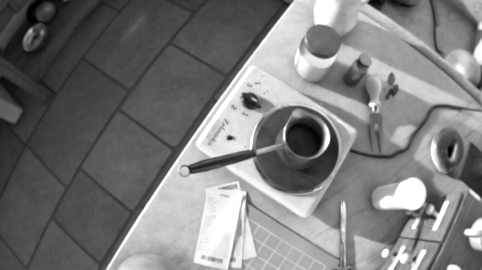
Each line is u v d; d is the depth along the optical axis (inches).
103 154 58.82
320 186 20.50
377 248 21.83
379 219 22.31
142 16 65.53
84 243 55.02
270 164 20.58
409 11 33.82
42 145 59.34
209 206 22.60
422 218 19.77
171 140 59.34
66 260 54.12
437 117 24.02
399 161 23.25
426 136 23.66
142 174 57.96
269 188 20.71
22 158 58.77
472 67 26.03
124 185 57.52
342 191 22.83
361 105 24.24
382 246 21.85
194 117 60.24
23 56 56.62
